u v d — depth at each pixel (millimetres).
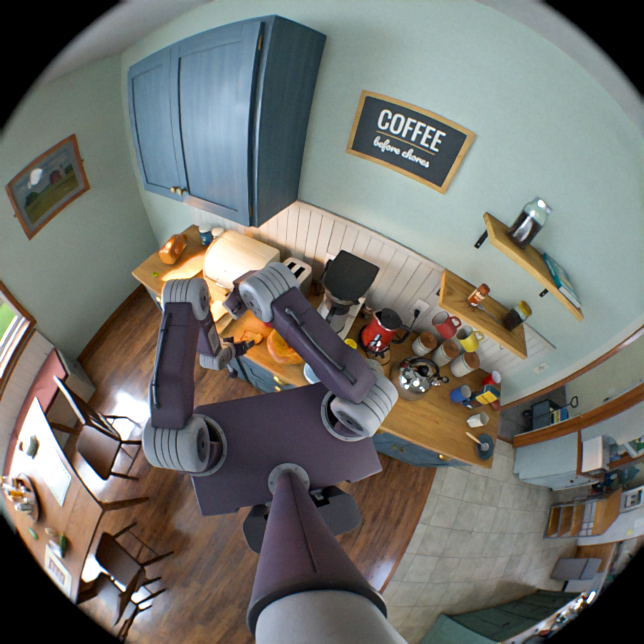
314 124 658
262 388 1581
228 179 652
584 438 1009
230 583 804
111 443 866
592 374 2003
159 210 1479
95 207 1021
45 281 773
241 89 373
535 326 838
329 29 321
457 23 171
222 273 1110
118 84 467
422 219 792
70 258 975
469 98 380
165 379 303
